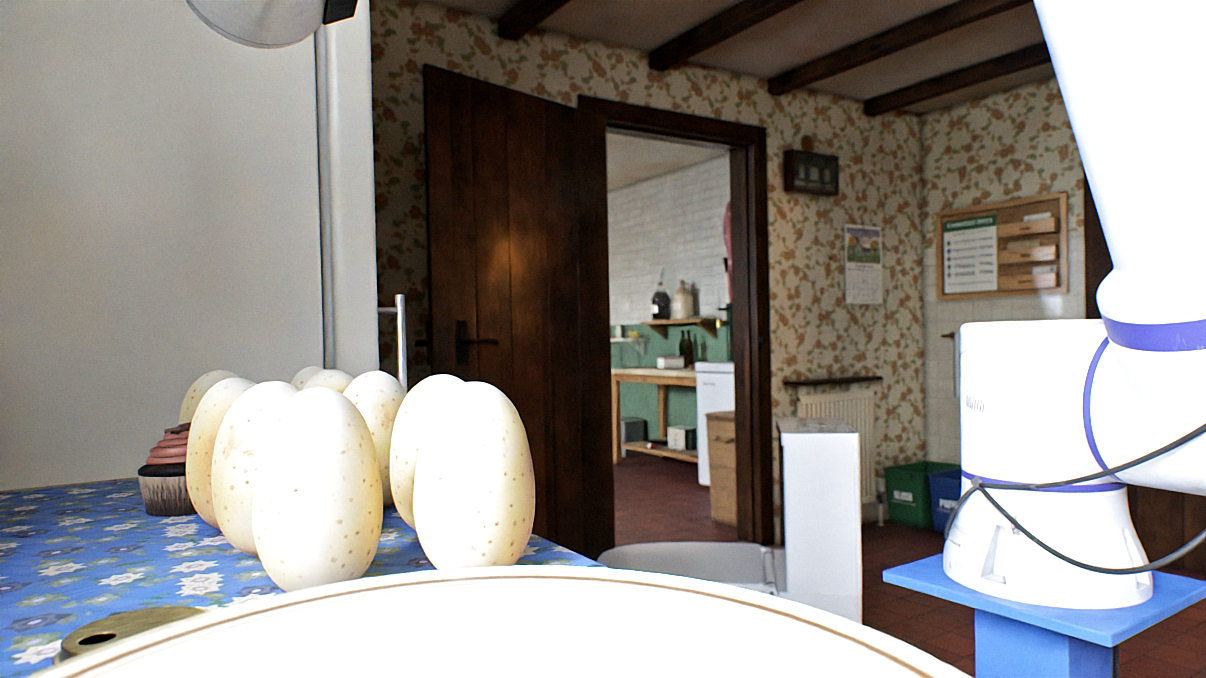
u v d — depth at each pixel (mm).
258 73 823
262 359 825
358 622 252
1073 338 762
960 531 850
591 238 3083
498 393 394
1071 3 584
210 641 233
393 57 2741
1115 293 657
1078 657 793
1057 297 3791
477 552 371
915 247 4374
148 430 768
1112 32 572
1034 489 782
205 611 357
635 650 243
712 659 231
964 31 3195
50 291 725
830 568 1795
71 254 734
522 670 245
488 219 2691
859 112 4110
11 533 520
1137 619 720
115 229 753
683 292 6026
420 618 256
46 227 723
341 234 871
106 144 749
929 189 4364
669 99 3415
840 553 1790
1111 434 701
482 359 2667
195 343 791
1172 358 622
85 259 740
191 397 654
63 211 730
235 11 472
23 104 714
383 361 2722
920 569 885
